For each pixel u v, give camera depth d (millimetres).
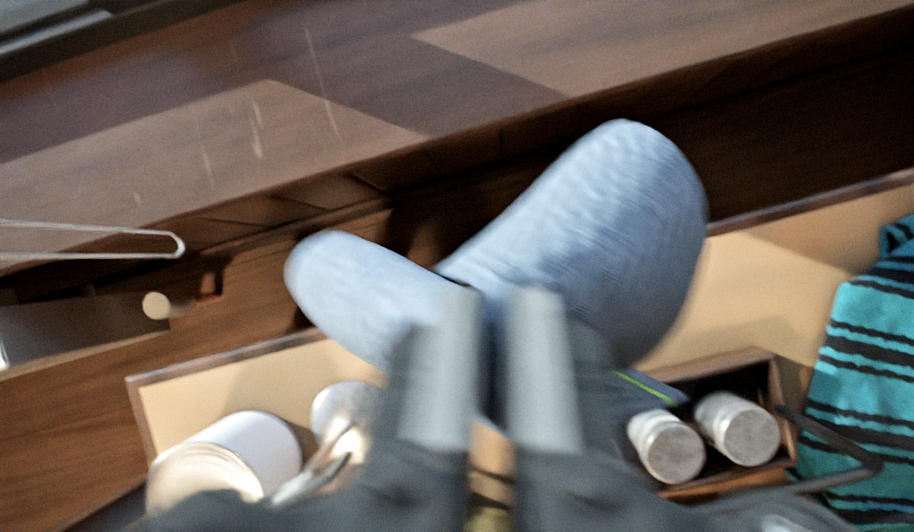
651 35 732
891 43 1116
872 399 574
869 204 591
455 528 78
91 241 755
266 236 1243
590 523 72
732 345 597
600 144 219
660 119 1217
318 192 1006
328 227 1350
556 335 102
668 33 731
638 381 251
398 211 1345
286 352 609
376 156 744
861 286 570
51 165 755
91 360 1371
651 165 204
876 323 575
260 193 751
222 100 747
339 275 169
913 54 1203
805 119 1317
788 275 594
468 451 84
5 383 1378
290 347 610
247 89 746
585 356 105
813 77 1207
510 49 737
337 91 743
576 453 81
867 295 569
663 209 190
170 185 751
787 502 74
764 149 1321
